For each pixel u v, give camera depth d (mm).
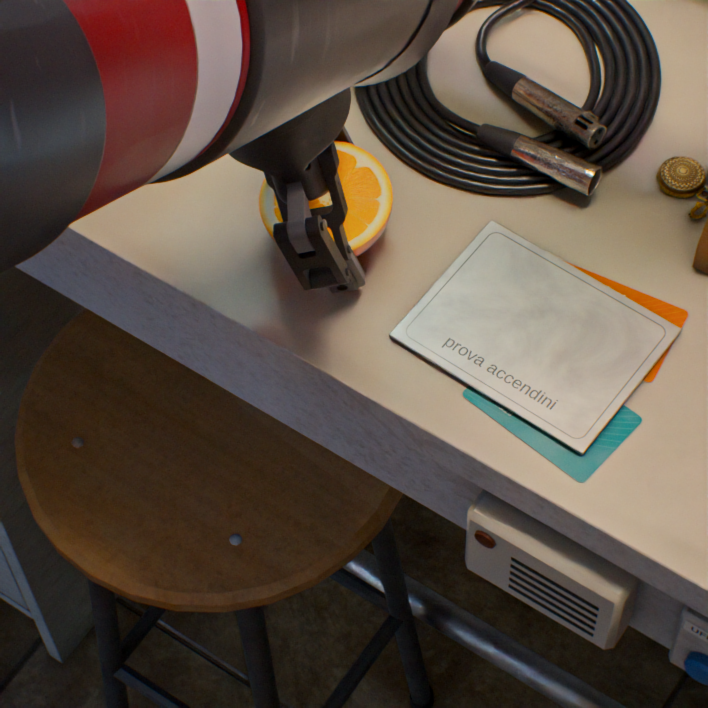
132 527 1331
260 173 1077
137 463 1360
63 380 1402
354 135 1090
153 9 445
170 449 1366
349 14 544
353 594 2038
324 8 526
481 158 1070
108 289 1126
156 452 1365
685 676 1978
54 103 400
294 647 2005
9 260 419
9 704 1979
